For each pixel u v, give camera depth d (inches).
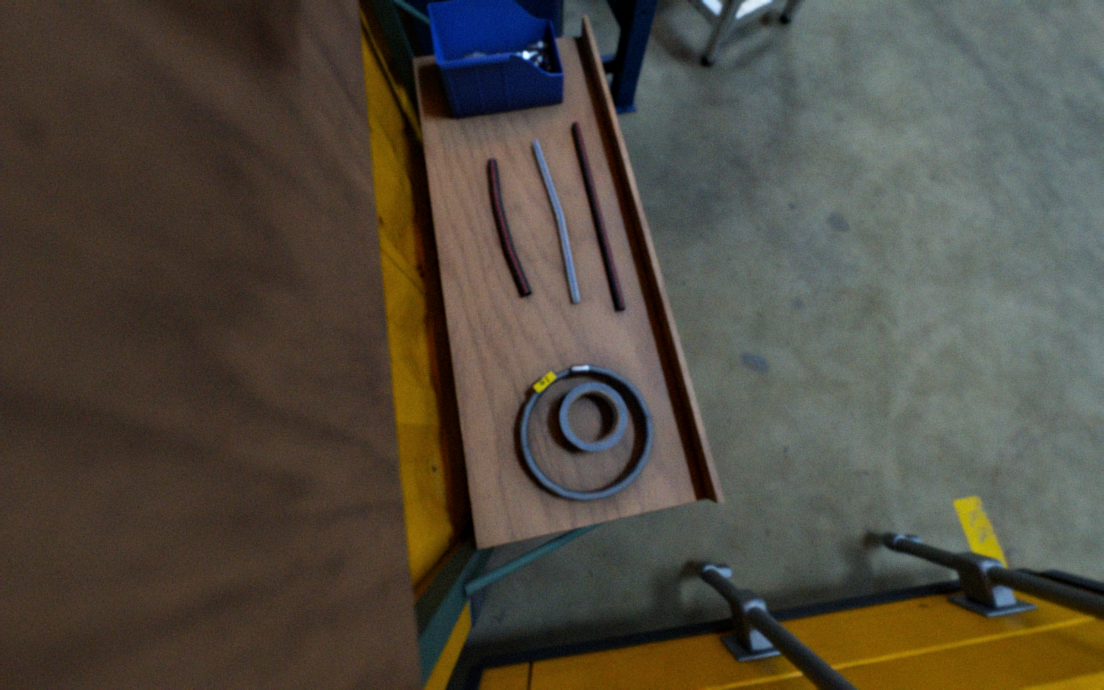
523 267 26.99
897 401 37.87
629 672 23.95
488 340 25.67
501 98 28.87
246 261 7.07
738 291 40.37
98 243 4.58
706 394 37.66
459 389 24.84
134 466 4.53
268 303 7.46
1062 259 42.14
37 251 3.97
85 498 4.00
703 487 23.68
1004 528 35.17
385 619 9.59
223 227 6.65
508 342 25.66
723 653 24.57
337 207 11.23
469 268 26.89
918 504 35.55
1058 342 39.74
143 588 4.38
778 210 42.84
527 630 32.48
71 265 4.26
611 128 28.71
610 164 29.20
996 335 39.78
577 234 27.70
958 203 43.60
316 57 11.65
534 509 23.18
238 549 5.75
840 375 38.40
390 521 10.88
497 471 23.67
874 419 37.39
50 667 3.48
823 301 40.30
